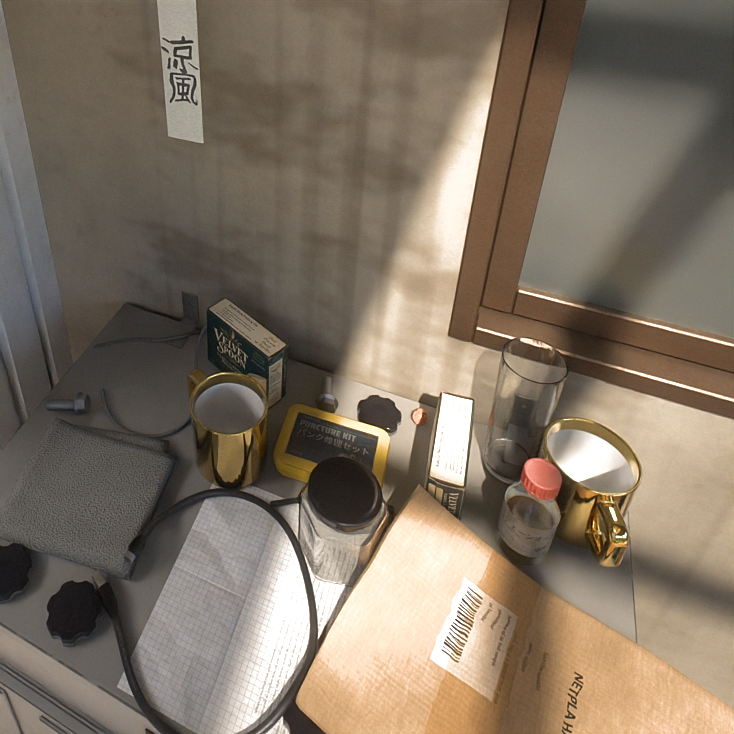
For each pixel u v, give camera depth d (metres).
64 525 0.654
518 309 0.708
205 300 0.887
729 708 0.521
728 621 0.733
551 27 0.566
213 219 0.812
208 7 0.678
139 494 0.680
